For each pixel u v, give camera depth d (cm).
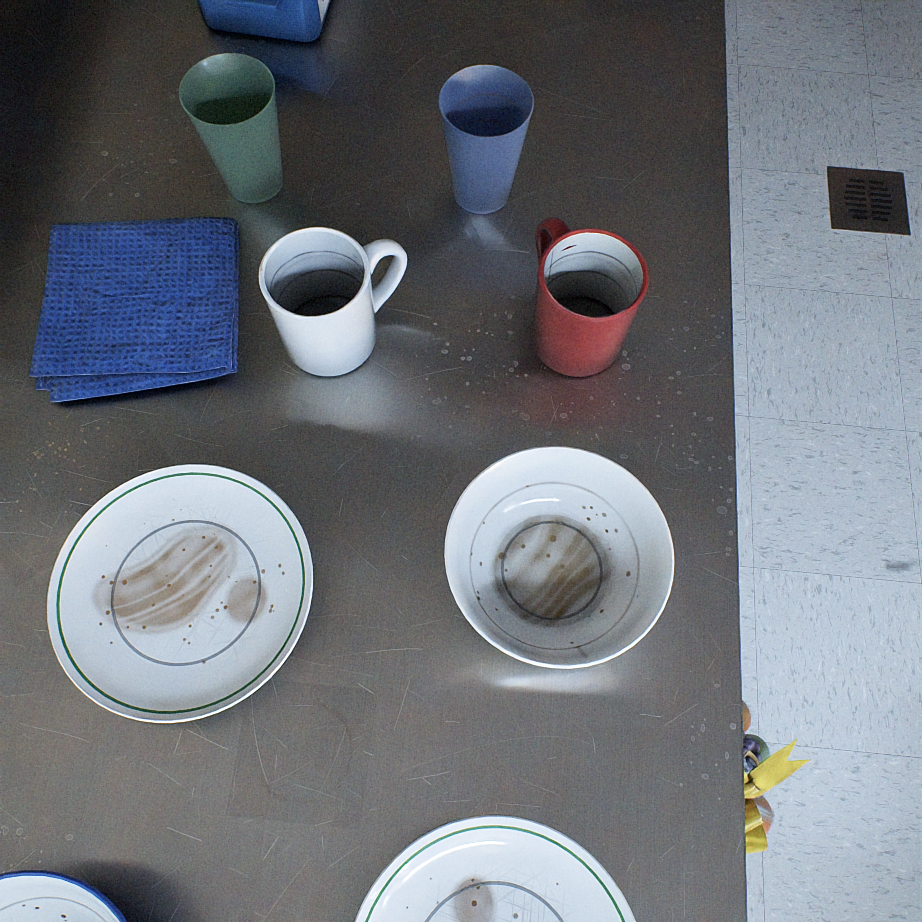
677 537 65.3
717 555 64.8
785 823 142.9
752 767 124.4
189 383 69.4
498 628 59.4
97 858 56.5
